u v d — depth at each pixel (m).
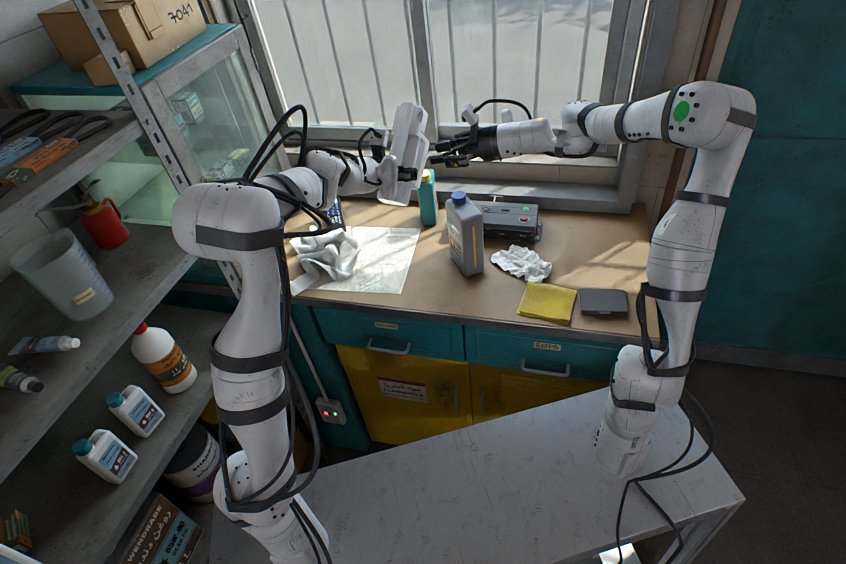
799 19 1.238
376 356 1.548
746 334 2.019
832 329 1.896
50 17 1.018
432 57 1.467
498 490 0.984
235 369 0.601
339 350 1.575
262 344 0.606
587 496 0.959
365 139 1.674
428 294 1.298
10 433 0.802
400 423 1.831
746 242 1.719
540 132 0.998
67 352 0.923
